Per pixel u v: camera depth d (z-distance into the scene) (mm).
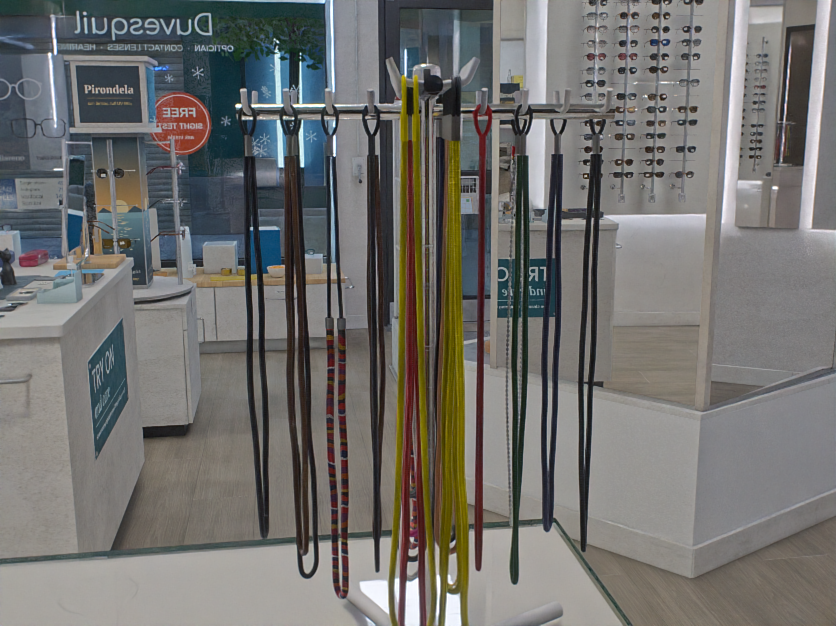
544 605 714
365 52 5927
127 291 3299
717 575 2827
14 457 2303
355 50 5914
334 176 568
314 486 638
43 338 2256
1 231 5668
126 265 3235
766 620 2569
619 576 2822
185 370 4048
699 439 2732
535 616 700
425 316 595
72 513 2356
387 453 3886
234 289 5501
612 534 2970
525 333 592
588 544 3038
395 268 5119
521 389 604
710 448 2772
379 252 600
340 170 6054
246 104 551
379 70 5993
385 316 6336
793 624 2548
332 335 590
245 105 551
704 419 2733
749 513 2956
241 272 5682
